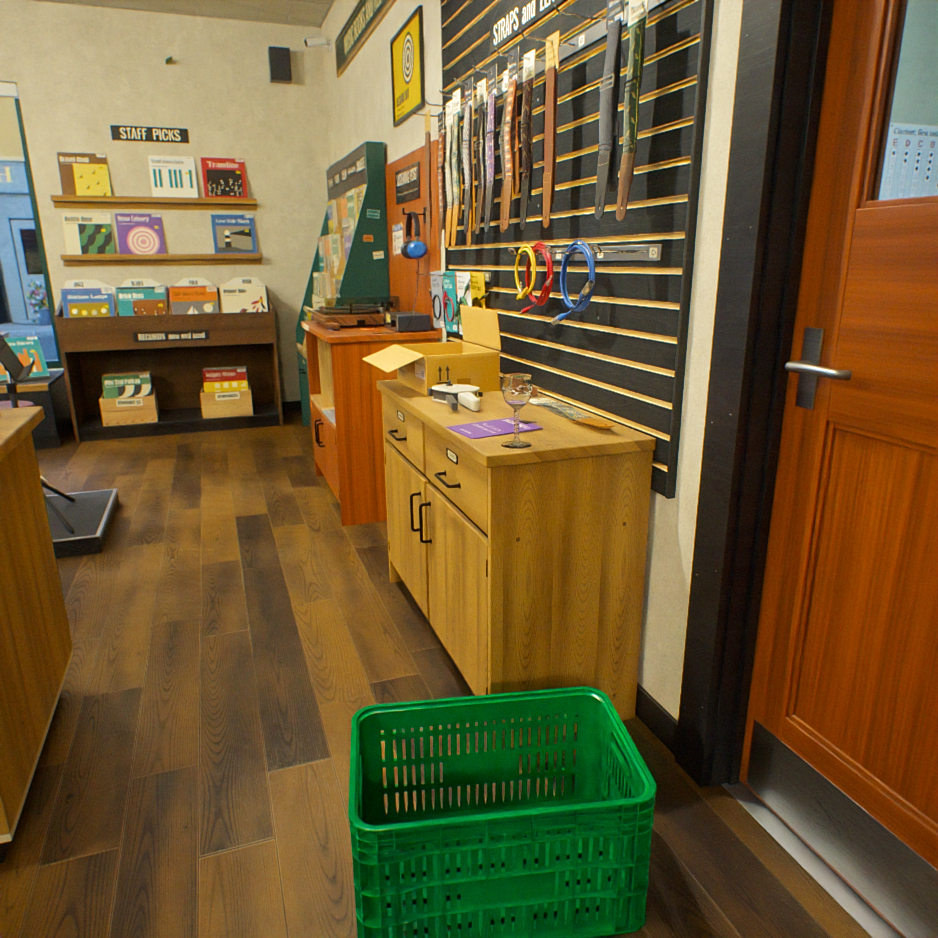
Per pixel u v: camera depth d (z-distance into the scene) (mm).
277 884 1457
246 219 5514
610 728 1502
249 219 5521
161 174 5226
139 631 2461
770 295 1384
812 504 1416
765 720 1612
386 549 3141
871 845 1364
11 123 4902
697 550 1623
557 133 2046
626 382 1840
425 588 2300
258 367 5819
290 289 5771
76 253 5155
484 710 1557
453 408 2031
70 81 4921
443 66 2878
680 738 1768
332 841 1564
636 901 1354
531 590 1745
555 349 2202
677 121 1541
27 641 1710
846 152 1258
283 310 5797
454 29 2721
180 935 1348
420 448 2176
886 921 1352
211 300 5207
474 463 1718
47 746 1880
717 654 1610
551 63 1892
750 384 1436
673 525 1743
